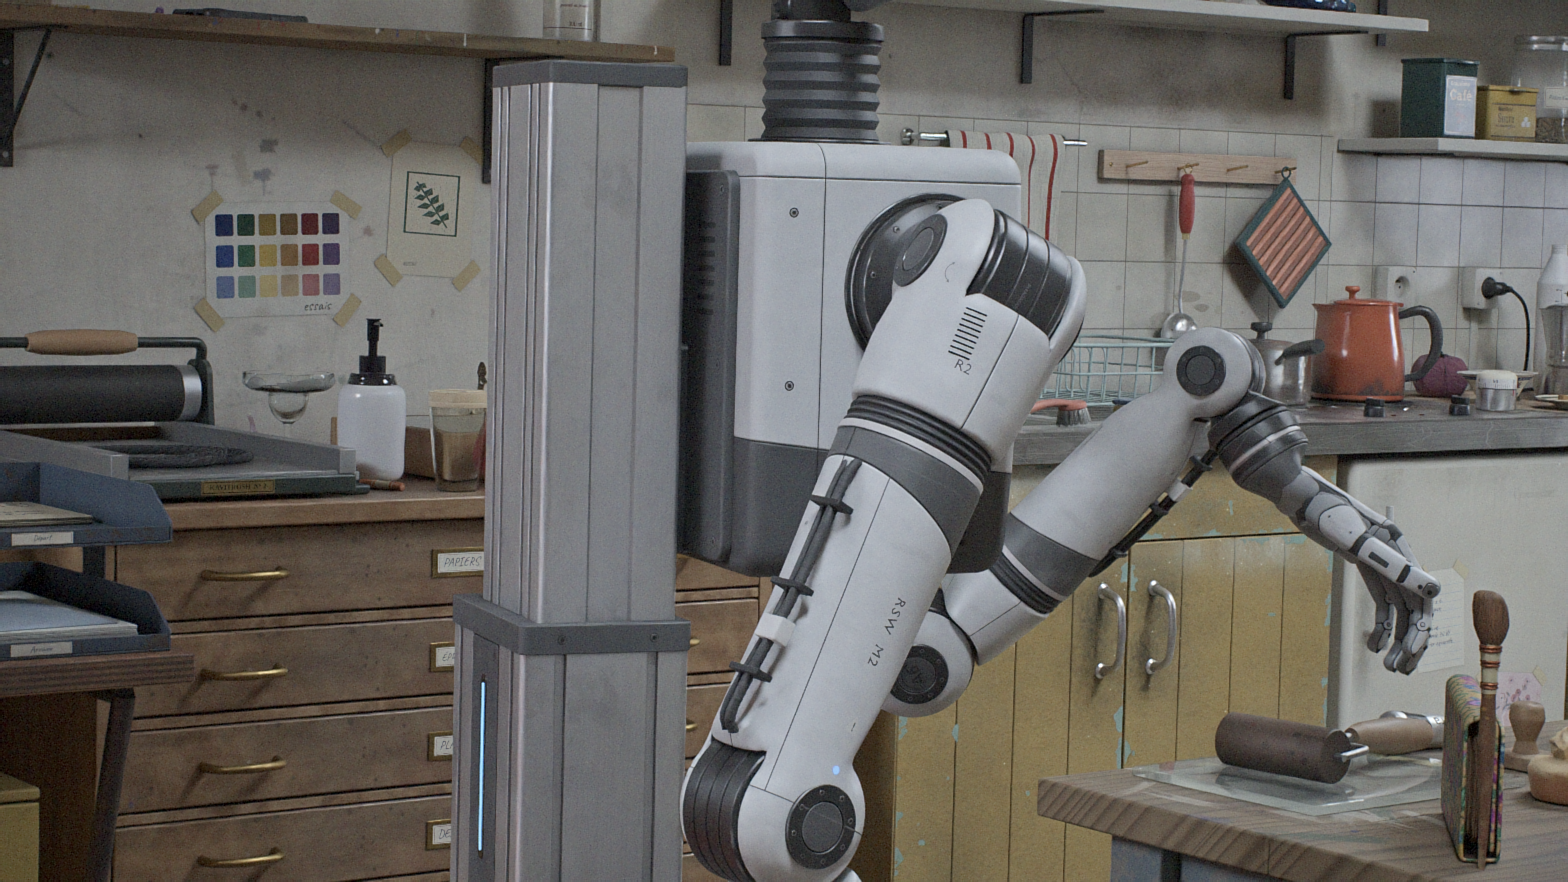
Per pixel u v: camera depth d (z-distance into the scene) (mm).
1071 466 2302
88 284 3959
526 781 1911
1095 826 2341
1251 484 2259
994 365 1781
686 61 4469
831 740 1747
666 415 1940
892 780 4058
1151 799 2316
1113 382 4991
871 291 1876
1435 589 2186
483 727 1979
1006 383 1786
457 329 4281
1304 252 5157
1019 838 4189
